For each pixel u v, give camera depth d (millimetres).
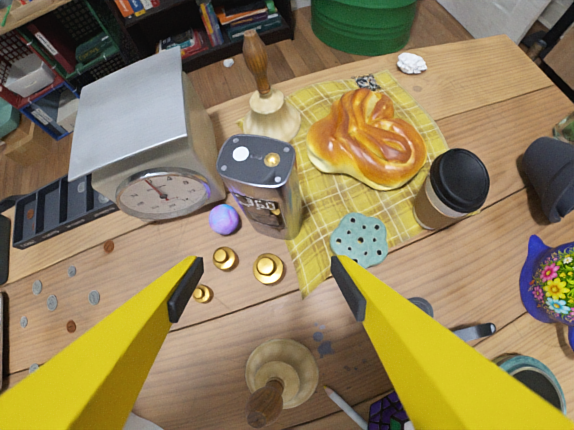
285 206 253
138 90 264
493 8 1181
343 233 334
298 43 1482
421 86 417
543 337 276
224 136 418
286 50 1470
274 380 238
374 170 335
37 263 386
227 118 429
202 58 1434
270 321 328
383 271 333
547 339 275
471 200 239
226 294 343
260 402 170
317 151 359
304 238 354
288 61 1437
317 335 317
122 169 269
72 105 1374
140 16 1082
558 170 268
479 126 384
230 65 1456
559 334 274
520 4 1044
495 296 303
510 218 333
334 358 306
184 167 288
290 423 285
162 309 60
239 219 373
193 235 373
